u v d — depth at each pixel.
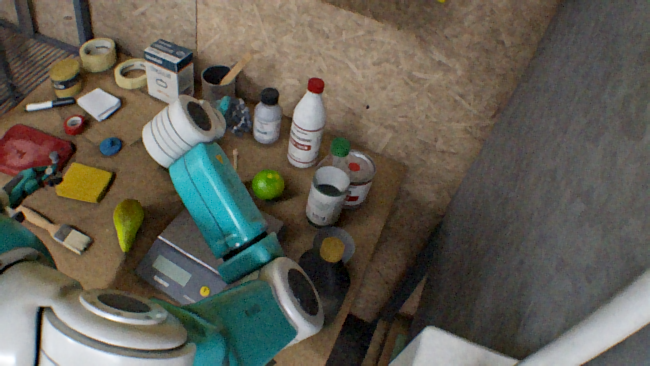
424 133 0.911
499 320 0.383
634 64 0.286
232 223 0.406
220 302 0.285
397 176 0.960
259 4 0.843
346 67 0.874
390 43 0.797
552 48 0.571
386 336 1.368
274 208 0.847
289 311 0.365
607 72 0.340
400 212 1.109
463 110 0.835
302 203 0.867
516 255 0.416
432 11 0.720
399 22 0.760
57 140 0.836
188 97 0.425
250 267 0.405
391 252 1.238
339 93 0.927
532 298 0.332
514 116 0.675
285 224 0.789
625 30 0.319
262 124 0.908
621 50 0.319
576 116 0.389
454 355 0.231
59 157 0.809
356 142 1.005
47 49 1.121
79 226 0.738
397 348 1.320
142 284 0.695
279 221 0.779
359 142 1.001
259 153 0.933
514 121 0.662
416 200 1.057
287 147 0.959
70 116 0.883
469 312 0.488
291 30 0.860
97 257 0.707
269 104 0.879
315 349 0.681
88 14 1.031
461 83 0.796
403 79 0.841
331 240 0.586
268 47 0.911
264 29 0.882
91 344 0.164
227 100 0.529
